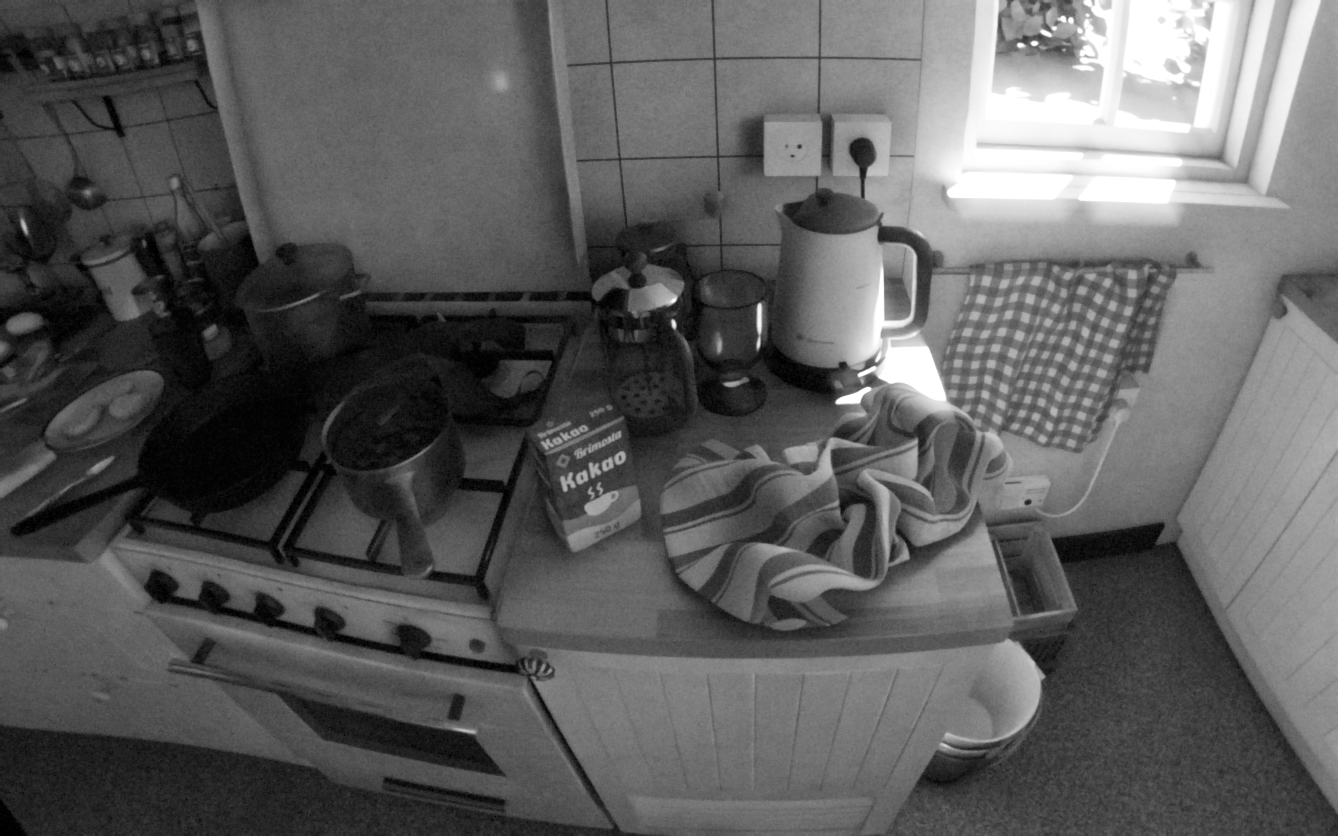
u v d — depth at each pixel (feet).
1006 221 3.529
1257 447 3.831
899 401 2.433
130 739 3.583
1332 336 3.141
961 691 2.161
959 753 3.126
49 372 3.012
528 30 2.895
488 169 3.219
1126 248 3.576
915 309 2.825
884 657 2.004
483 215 3.337
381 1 2.816
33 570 2.199
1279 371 3.652
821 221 2.671
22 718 3.241
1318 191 3.299
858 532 2.068
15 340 3.318
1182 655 4.043
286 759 3.220
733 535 2.251
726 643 1.899
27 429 2.597
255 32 2.861
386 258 3.472
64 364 3.091
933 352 3.976
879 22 3.014
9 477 2.237
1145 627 4.320
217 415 2.649
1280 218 3.240
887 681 2.098
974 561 2.093
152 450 2.285
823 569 1.865
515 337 3.339
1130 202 3.258
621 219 3.574
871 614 1.952
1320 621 3.103
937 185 3.444
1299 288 3.442
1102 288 3.478
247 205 3.188
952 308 3.817
